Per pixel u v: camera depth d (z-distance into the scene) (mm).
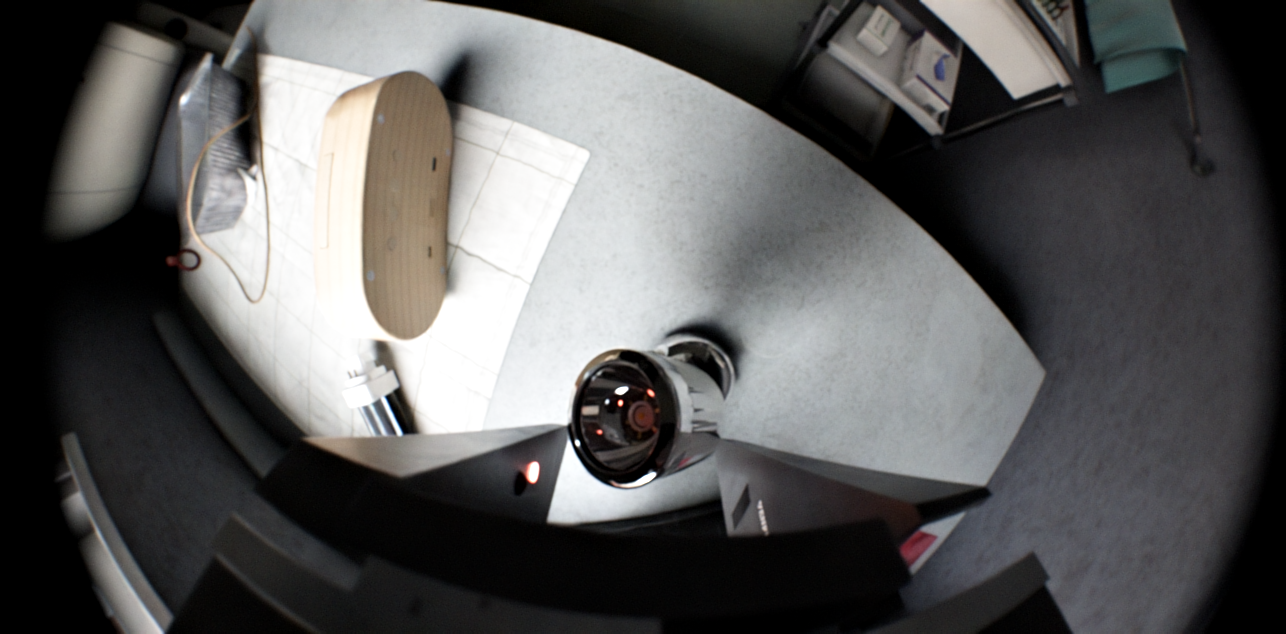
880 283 202
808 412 217
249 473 159
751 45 905
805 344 207
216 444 143
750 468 86
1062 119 258
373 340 193
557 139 176
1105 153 182
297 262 177
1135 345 136
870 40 477
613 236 190
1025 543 186
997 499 253
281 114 147
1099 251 201
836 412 218
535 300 195
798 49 821
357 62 150
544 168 179
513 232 186
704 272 196
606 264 193
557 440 101
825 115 775
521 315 196
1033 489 212
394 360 196
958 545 270
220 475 127
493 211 183
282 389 197
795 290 200
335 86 151
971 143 502
